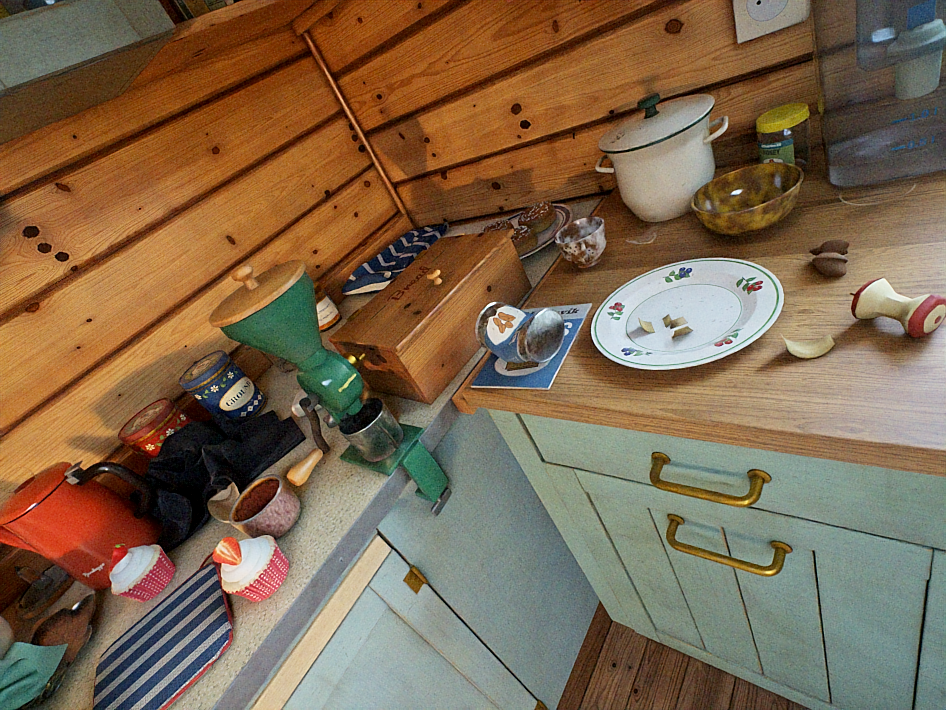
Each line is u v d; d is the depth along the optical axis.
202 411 0.996
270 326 0.511
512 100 0.986
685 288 0.617
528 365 0.641
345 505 0.624
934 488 0.401
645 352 0.551
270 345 0.534
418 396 0.716
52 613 0.727
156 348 0.948
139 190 0.915
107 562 0.694
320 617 0.592
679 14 0.751
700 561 0.692
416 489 0.695
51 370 0.835
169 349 0.965
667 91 0.830
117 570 0.629
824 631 0.647
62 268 0.839
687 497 0.593
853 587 0.551
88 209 0.861
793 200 0.607
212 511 0.693
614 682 1.129
